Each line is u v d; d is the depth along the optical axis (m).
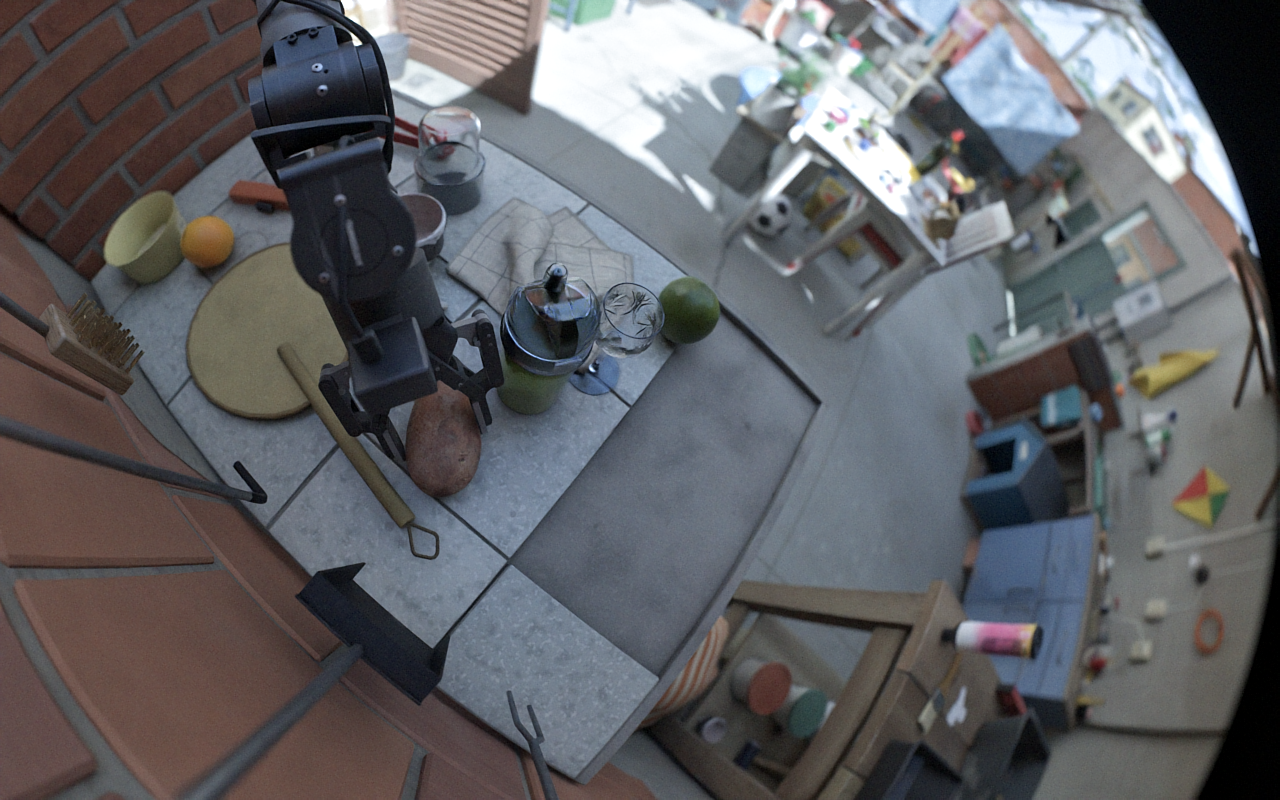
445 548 0.393
